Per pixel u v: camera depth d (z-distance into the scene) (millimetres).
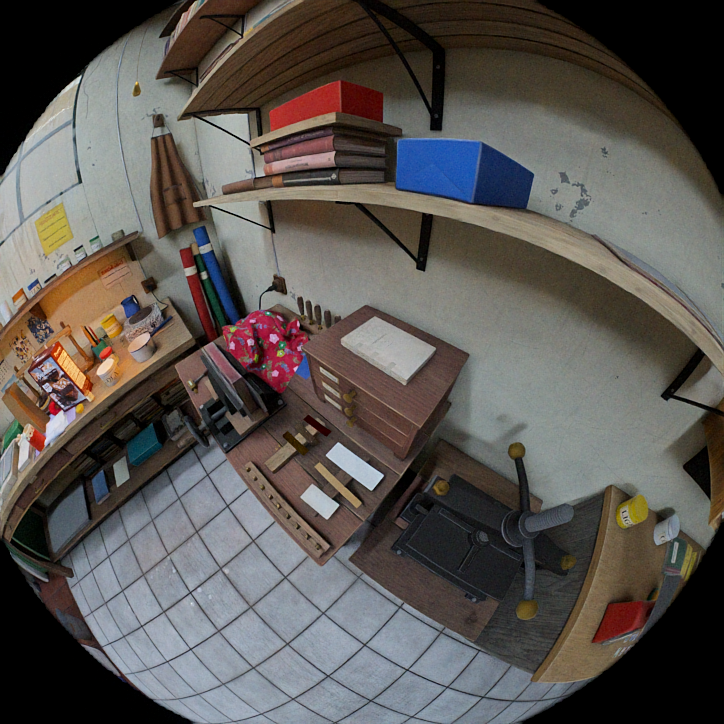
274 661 511
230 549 962
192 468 1299
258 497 514
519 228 154
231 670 403
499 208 203
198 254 1125
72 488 757
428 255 514
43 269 473
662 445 247
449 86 238
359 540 1060
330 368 535
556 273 336
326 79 340
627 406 315
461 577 404
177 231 1079
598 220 228
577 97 114
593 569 253
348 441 642
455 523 503
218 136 711
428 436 648
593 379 365
